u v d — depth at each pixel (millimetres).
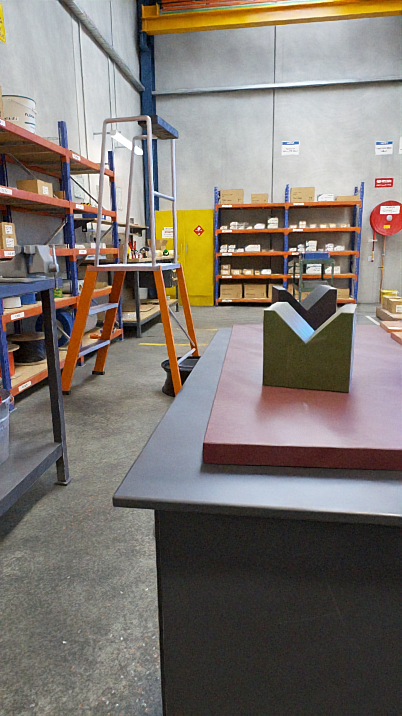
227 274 8117
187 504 207
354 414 276
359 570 209
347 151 7877
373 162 7858
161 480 225
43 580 1459
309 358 320
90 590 1413
